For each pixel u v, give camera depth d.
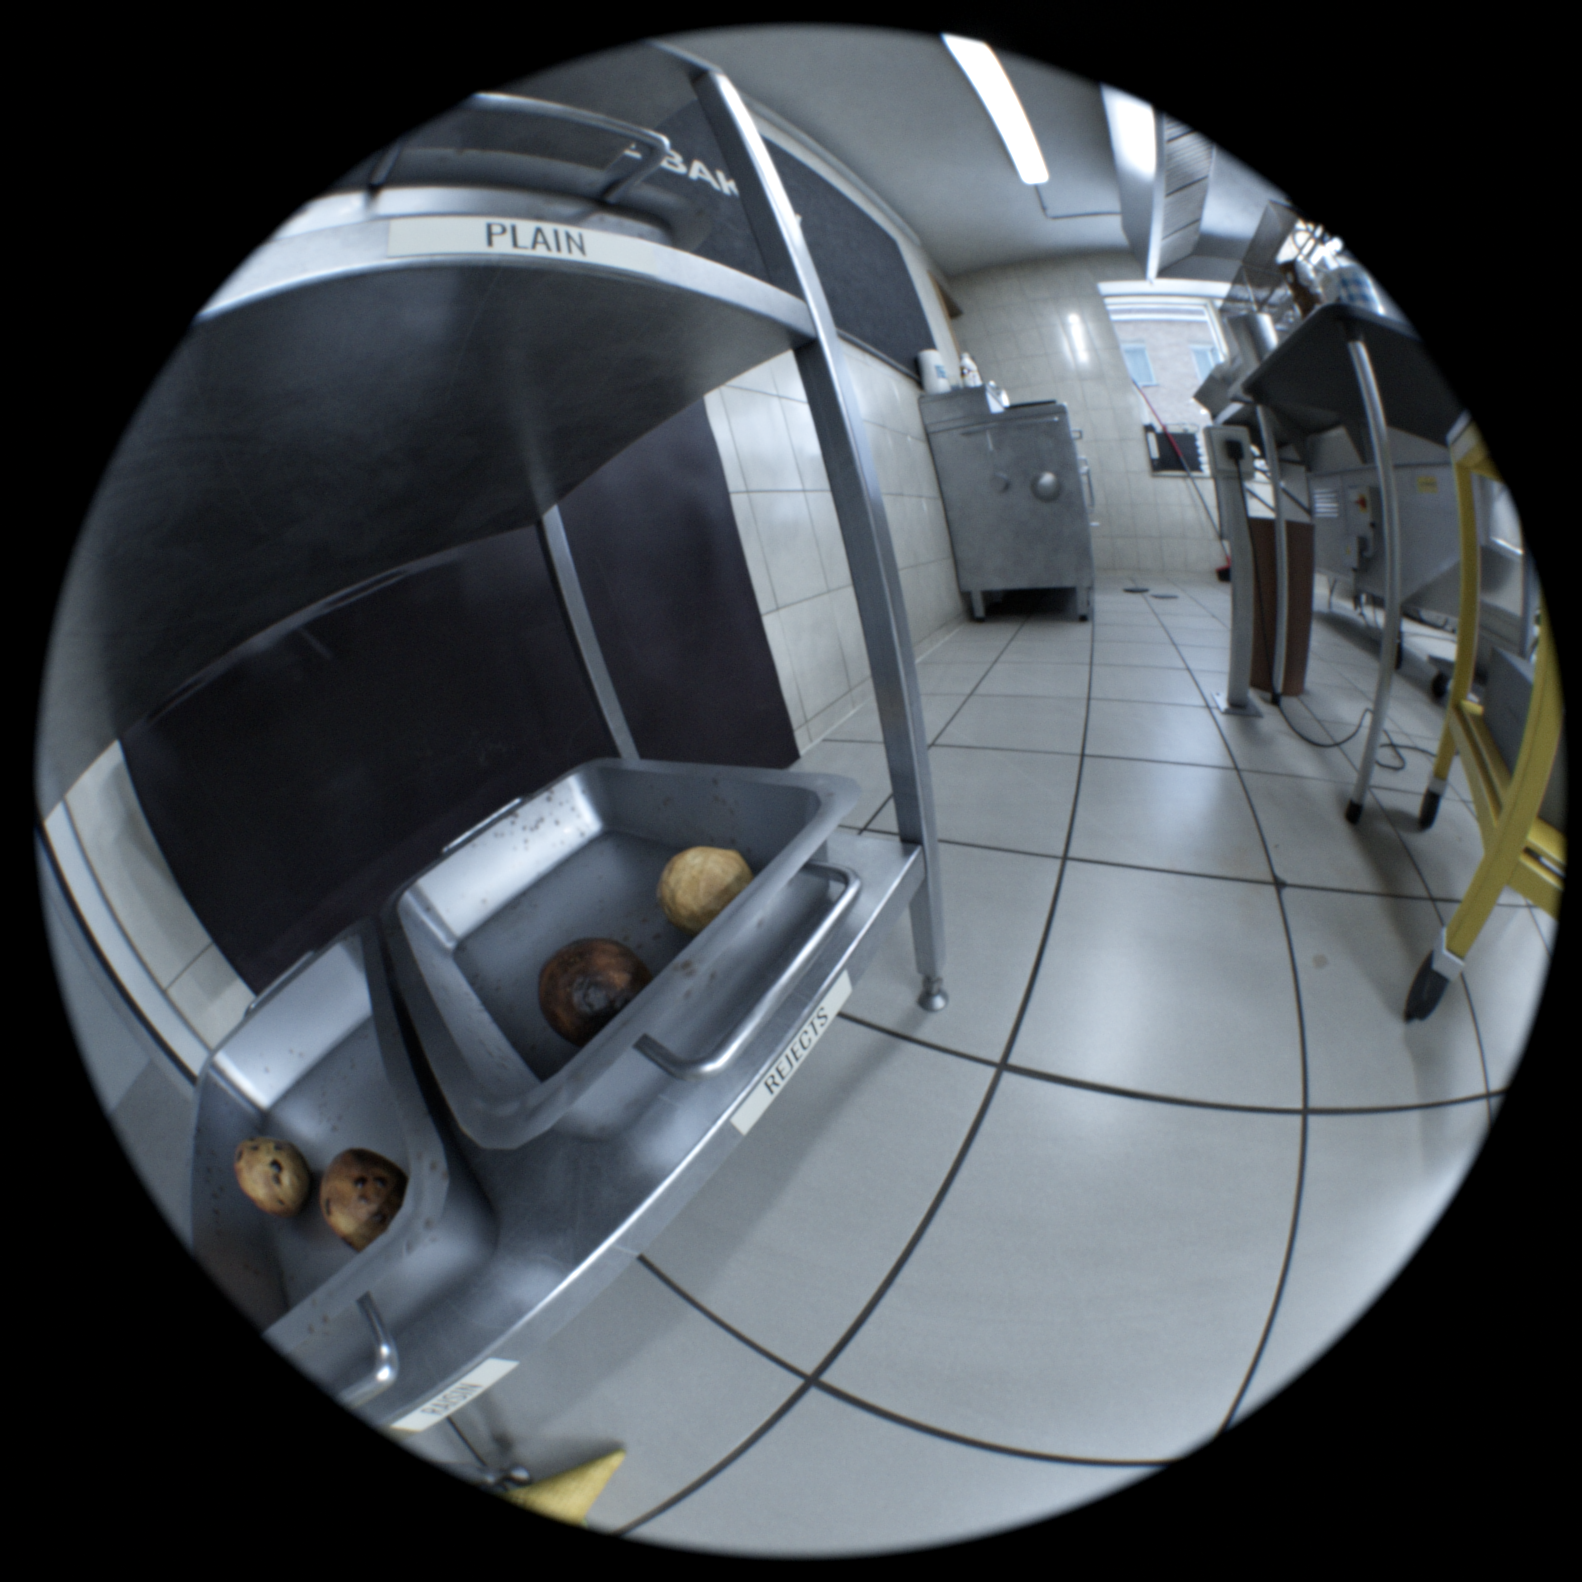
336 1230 0.061
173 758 0.152
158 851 0.135
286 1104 0.146
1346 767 0.437
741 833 0.334
